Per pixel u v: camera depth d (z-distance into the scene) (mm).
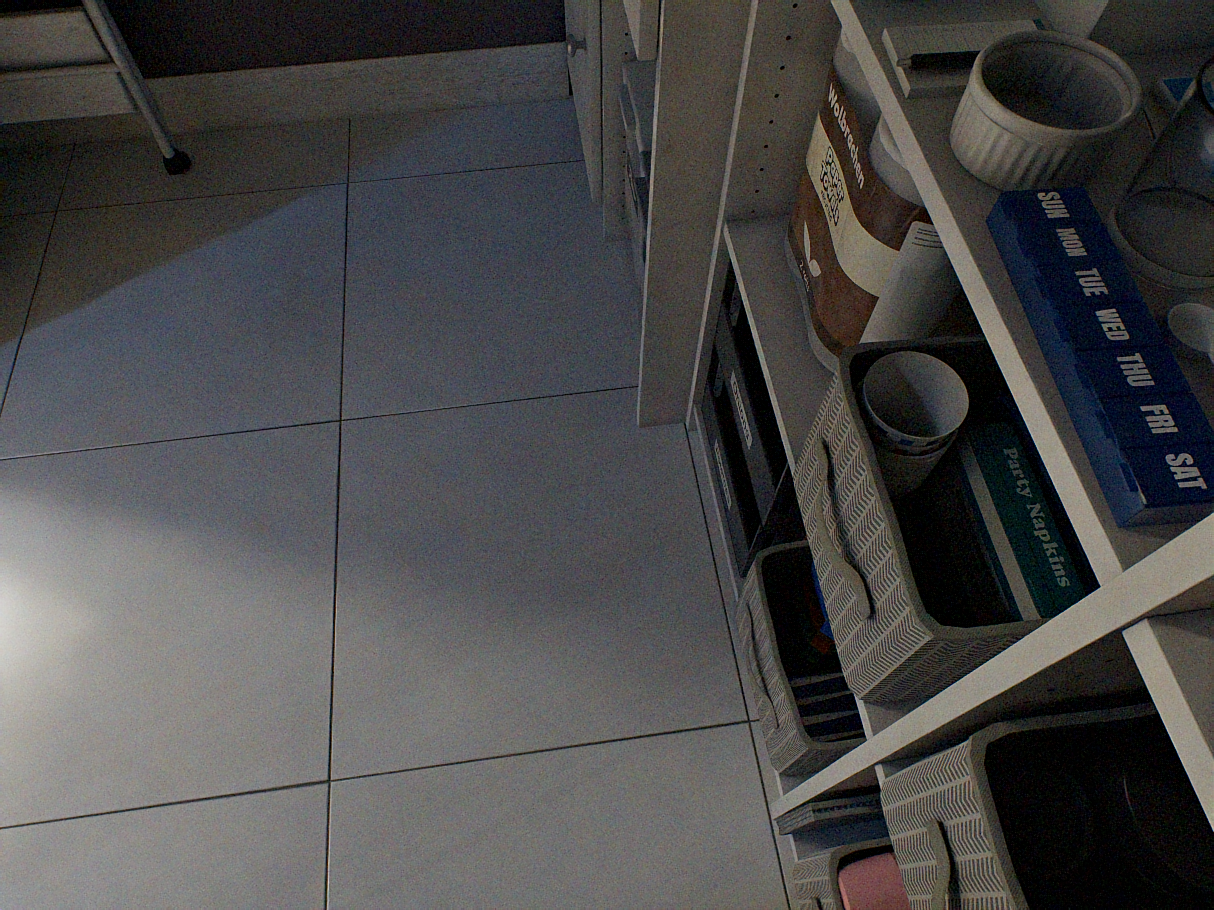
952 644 544
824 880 847
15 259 1623
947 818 532
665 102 850
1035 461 652
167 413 1441
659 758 1150
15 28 1467
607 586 1277
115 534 1325
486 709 1184
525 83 1809
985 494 617
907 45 522
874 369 647
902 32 529
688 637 1236
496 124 1817
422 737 1165
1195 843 491
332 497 1357
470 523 1332
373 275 1598
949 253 466
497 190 1714
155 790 1132
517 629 1243
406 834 1103
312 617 1254
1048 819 524
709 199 977
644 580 1282
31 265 1615
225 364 1493
